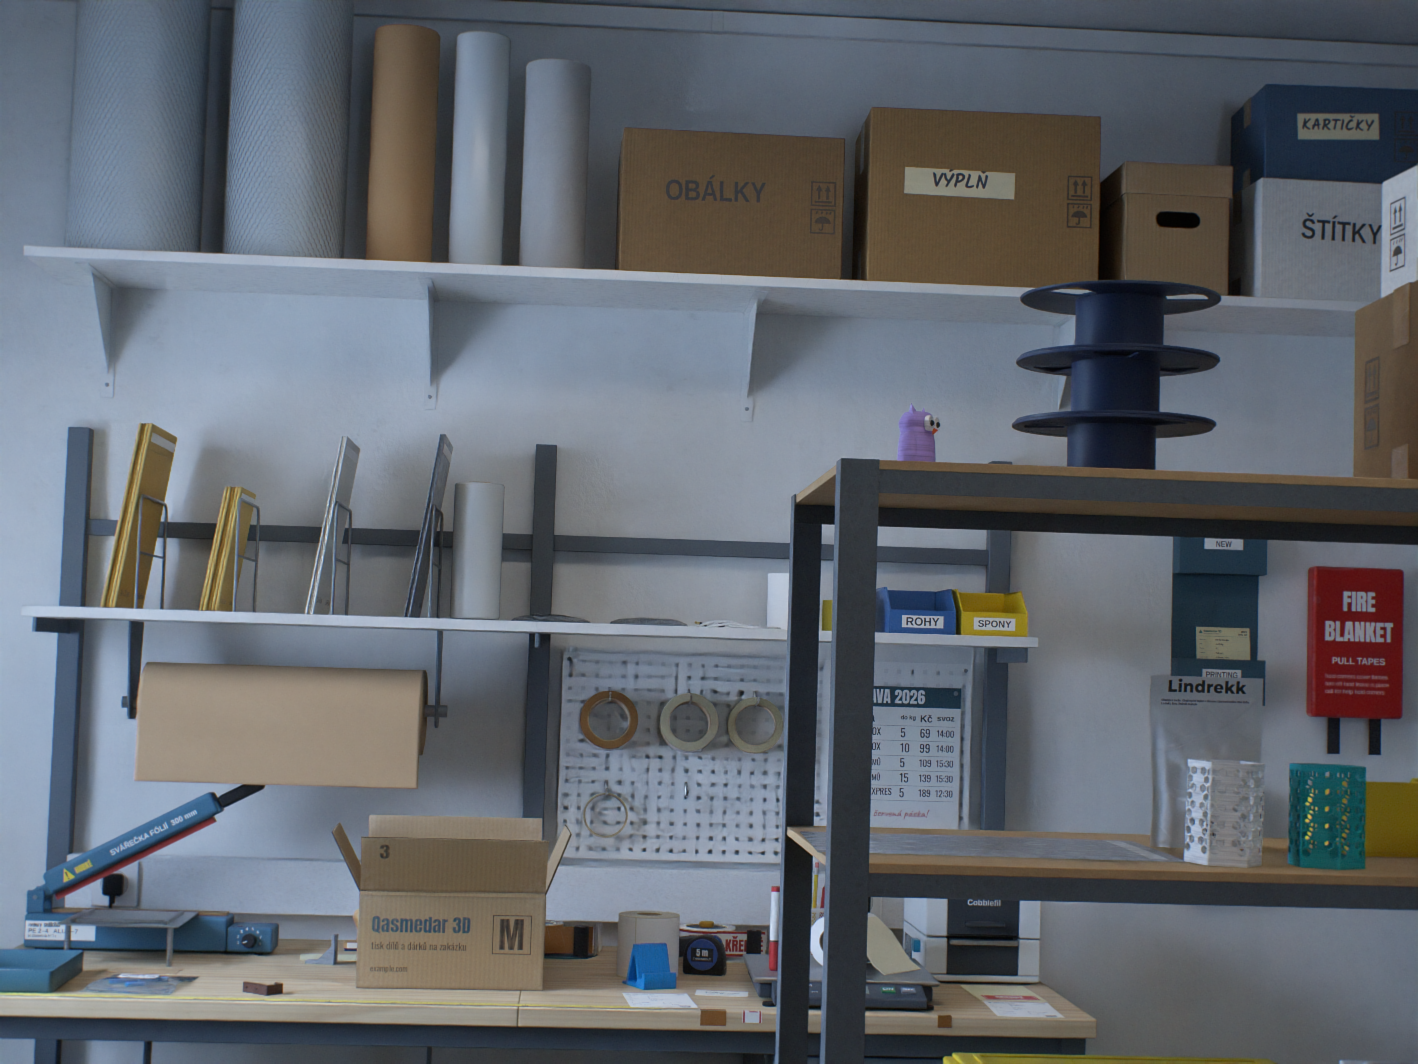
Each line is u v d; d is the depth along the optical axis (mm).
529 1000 3390
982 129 3918
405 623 3782
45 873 3803
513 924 3491
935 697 4121
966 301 3963
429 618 3786
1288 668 4191
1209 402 4214
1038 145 3921
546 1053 4056
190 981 3477
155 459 3868
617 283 3887
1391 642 4164
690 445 4145
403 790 4070
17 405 4070
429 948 3473
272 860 3996
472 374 4128
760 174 3888
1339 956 4162
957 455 4176
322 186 3892
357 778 3829
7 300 4081
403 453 4110
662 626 3810
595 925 3915
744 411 4152
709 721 4042
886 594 3908
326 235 3898
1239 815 2053
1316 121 3970
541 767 4048
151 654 4057
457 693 4088
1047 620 4167
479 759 4083
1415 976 4169
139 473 3782
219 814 4046
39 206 4096
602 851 4068
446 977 3473
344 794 4063
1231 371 4221
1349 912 4169
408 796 4070
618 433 4138
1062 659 4164
